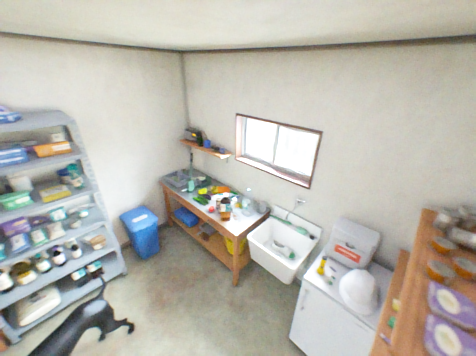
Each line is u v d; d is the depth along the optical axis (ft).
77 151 5.729
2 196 5.099
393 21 2.347
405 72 3.896
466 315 2.317
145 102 7.657
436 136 3.891
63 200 5.615
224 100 7.297
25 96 5.495
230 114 7.317
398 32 3.030
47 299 6.441
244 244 7.598
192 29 3.143
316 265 5.152
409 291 2.649
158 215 9.786
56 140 5.873
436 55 3.580
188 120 9.227
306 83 5.167
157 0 1.792
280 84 5.650
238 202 7.417
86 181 6.459
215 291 7.360
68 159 5.390
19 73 5.302
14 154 4.867
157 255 8.673
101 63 6.375
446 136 3.805
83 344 5.978
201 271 8.049
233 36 3.707
